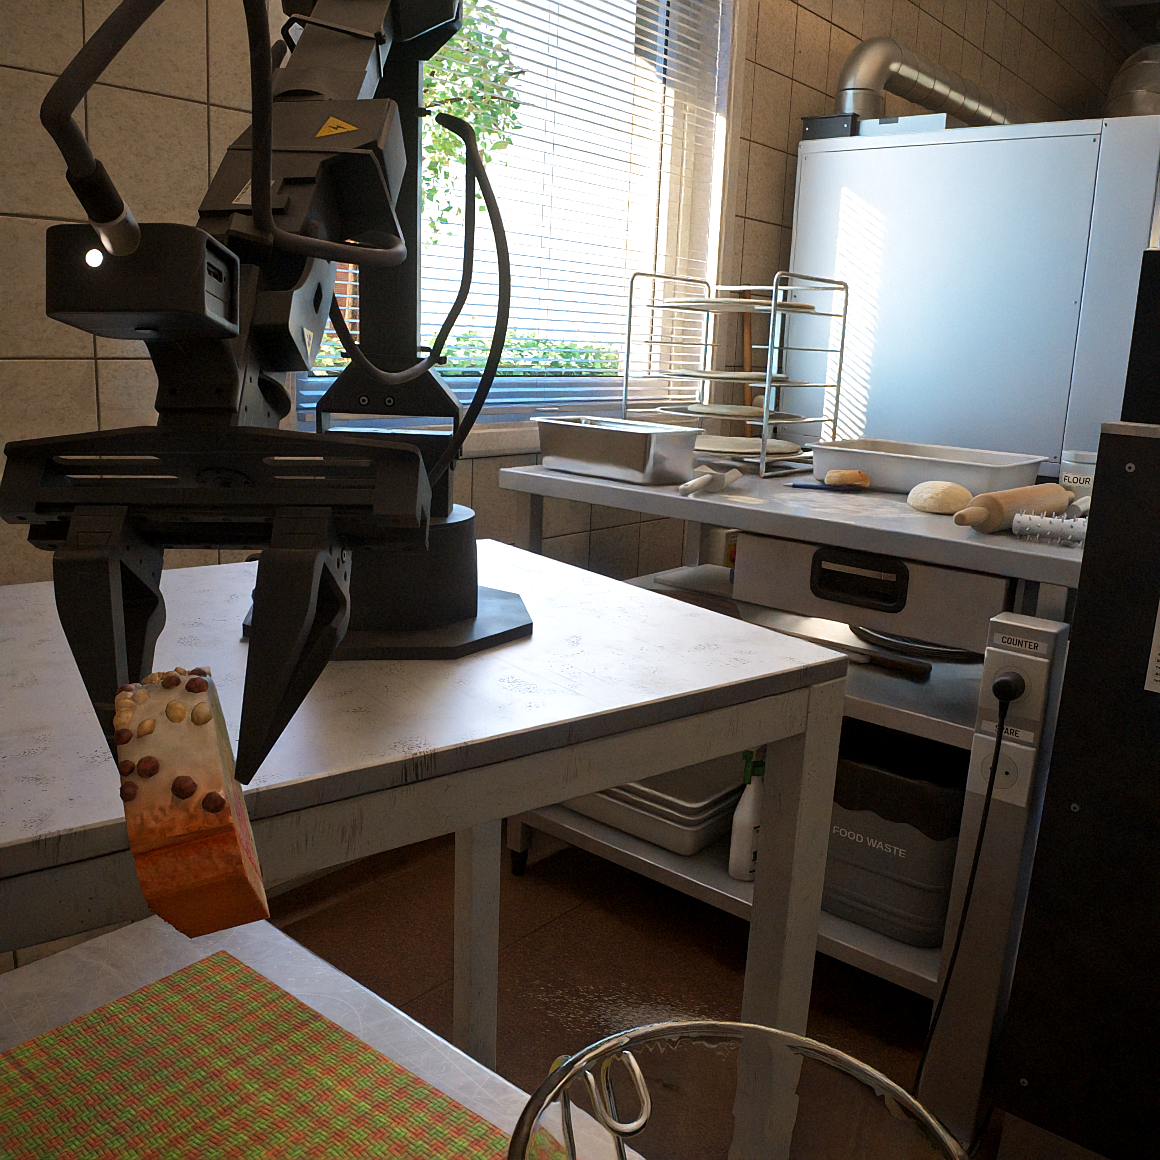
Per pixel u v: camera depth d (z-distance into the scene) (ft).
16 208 4.698
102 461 1.229
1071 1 14.695
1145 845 4.186
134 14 0.853
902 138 8.654
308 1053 1.121
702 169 8.927
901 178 8.722
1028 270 8.174
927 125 8.622
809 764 2.428
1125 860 4.246
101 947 1.302
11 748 1.691
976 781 4.650
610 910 7.009
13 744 1.707
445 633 2.365
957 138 8.361
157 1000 1.195
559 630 2.539
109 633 1.127
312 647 1.213
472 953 3.824
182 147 5.249
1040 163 7.987
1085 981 4.422
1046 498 5.451
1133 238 7.637
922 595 5.089
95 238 0.942
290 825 1.647
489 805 1.884
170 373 1.155
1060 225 7.965
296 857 1.666
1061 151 7.873
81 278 0.945
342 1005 1.217
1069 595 4.709
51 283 0.948
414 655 2.258
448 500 2.453
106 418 5.216
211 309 1.013
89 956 1.281
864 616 5.308
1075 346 8.039
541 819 7.125
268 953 1.312
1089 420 8.042
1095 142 7.706
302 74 1.632
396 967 6.256
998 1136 5.030
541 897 7.136
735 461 7.814
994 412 8.521
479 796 1.866
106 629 1.127
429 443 2.418
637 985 6.188
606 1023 5.823
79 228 0.941
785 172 9.612
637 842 6.795
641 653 2.381
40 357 4.914
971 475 6.117
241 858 0.926
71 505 1.194
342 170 1.482
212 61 5.279
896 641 6.354
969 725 5.102
